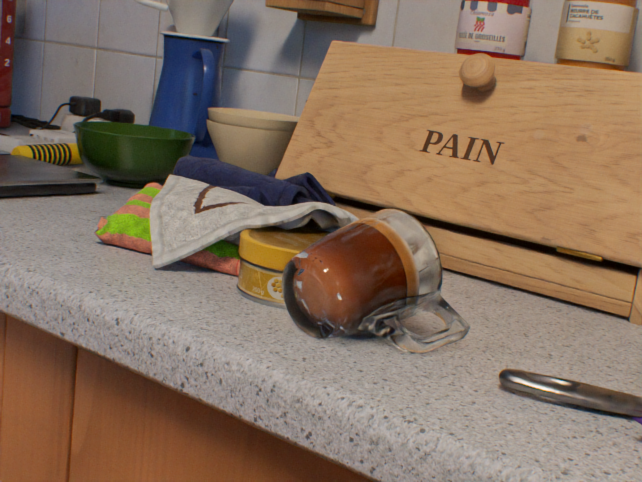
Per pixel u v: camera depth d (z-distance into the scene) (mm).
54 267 677
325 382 506
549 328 678
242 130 973
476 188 802
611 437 477
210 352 545
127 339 587
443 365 561
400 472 462
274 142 981
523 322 686
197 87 1189
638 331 701
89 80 1556
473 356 586
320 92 937
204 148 1202
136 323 585
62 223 833
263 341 564
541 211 762
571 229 743
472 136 823
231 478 589
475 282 801
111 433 662
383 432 468
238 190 834
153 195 819
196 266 734
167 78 1194
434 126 849
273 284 641
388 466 467
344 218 695
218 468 595
